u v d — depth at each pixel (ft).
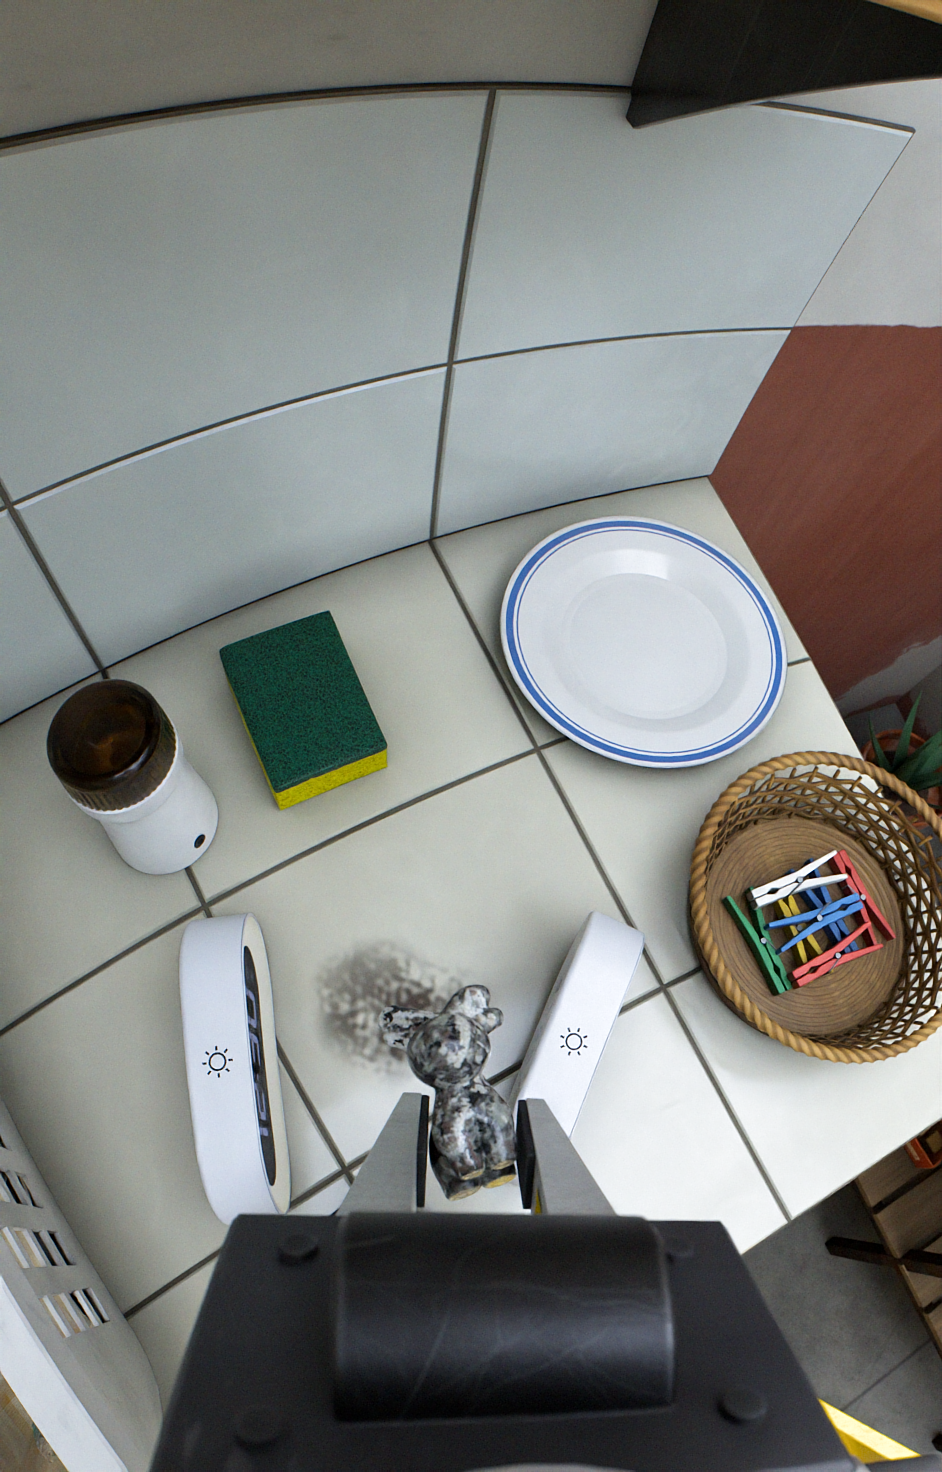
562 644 1.524
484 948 1.520
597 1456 0.303
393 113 0.492
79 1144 1.188
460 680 1.455
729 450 1.602
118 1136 1.222
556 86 0.544
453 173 0.608
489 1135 0.601
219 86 0.376
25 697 1.029
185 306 0.592
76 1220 1.189
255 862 1.309
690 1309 0.402
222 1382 0.275
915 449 1.921
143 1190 1.248
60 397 0.593
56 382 0.571
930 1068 1.987
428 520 1.321
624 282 0.936
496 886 1.523
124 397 0.658
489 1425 0.301
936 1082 1.996
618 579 1.566
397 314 0.796
